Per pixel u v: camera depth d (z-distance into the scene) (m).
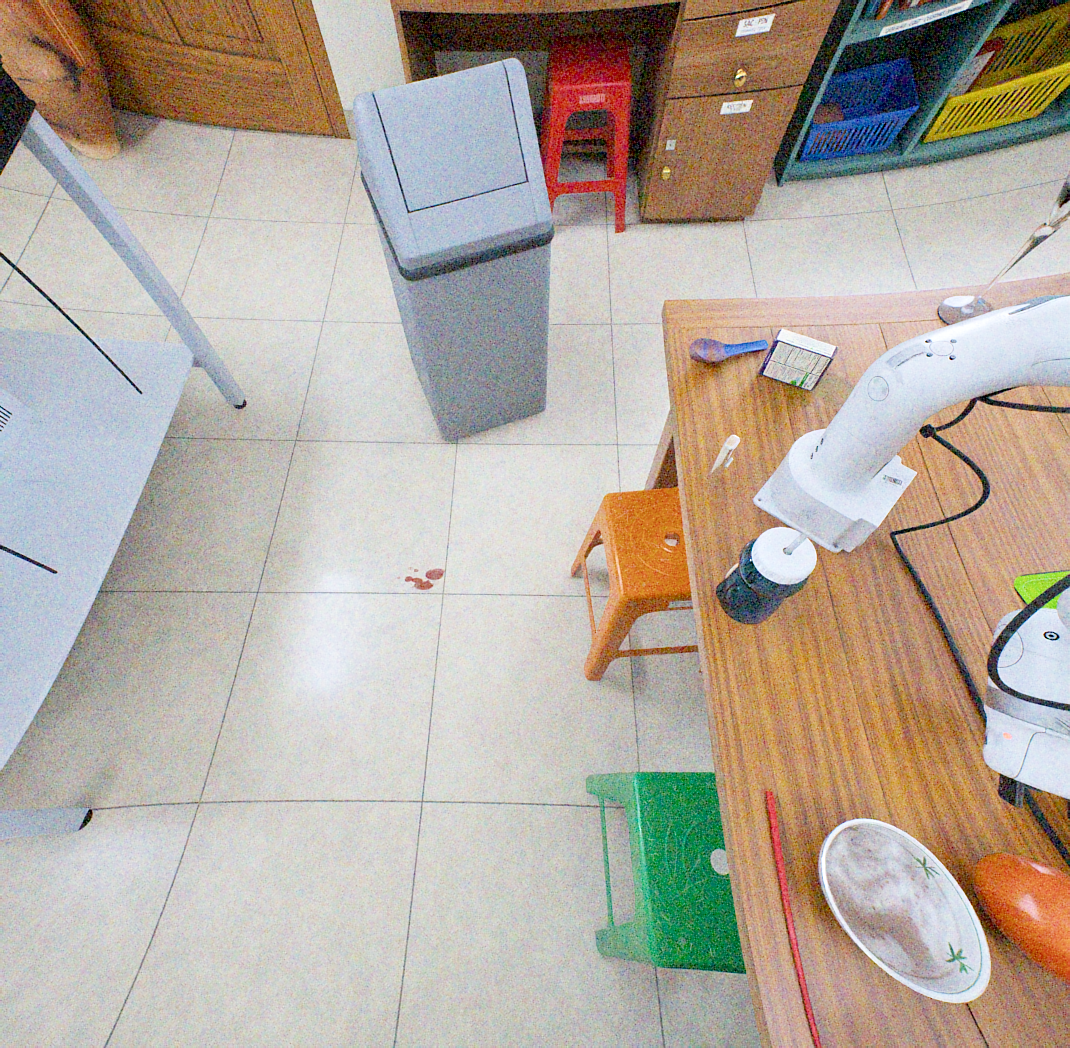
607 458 1.815
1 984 1.301
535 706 1.477
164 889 1.334
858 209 2.285
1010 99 2.241
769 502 0.866
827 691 0.748
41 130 1.275
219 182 2.442
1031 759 0.609
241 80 2.442
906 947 0.623
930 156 2.309
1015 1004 0.632
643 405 1.905
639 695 1.484
